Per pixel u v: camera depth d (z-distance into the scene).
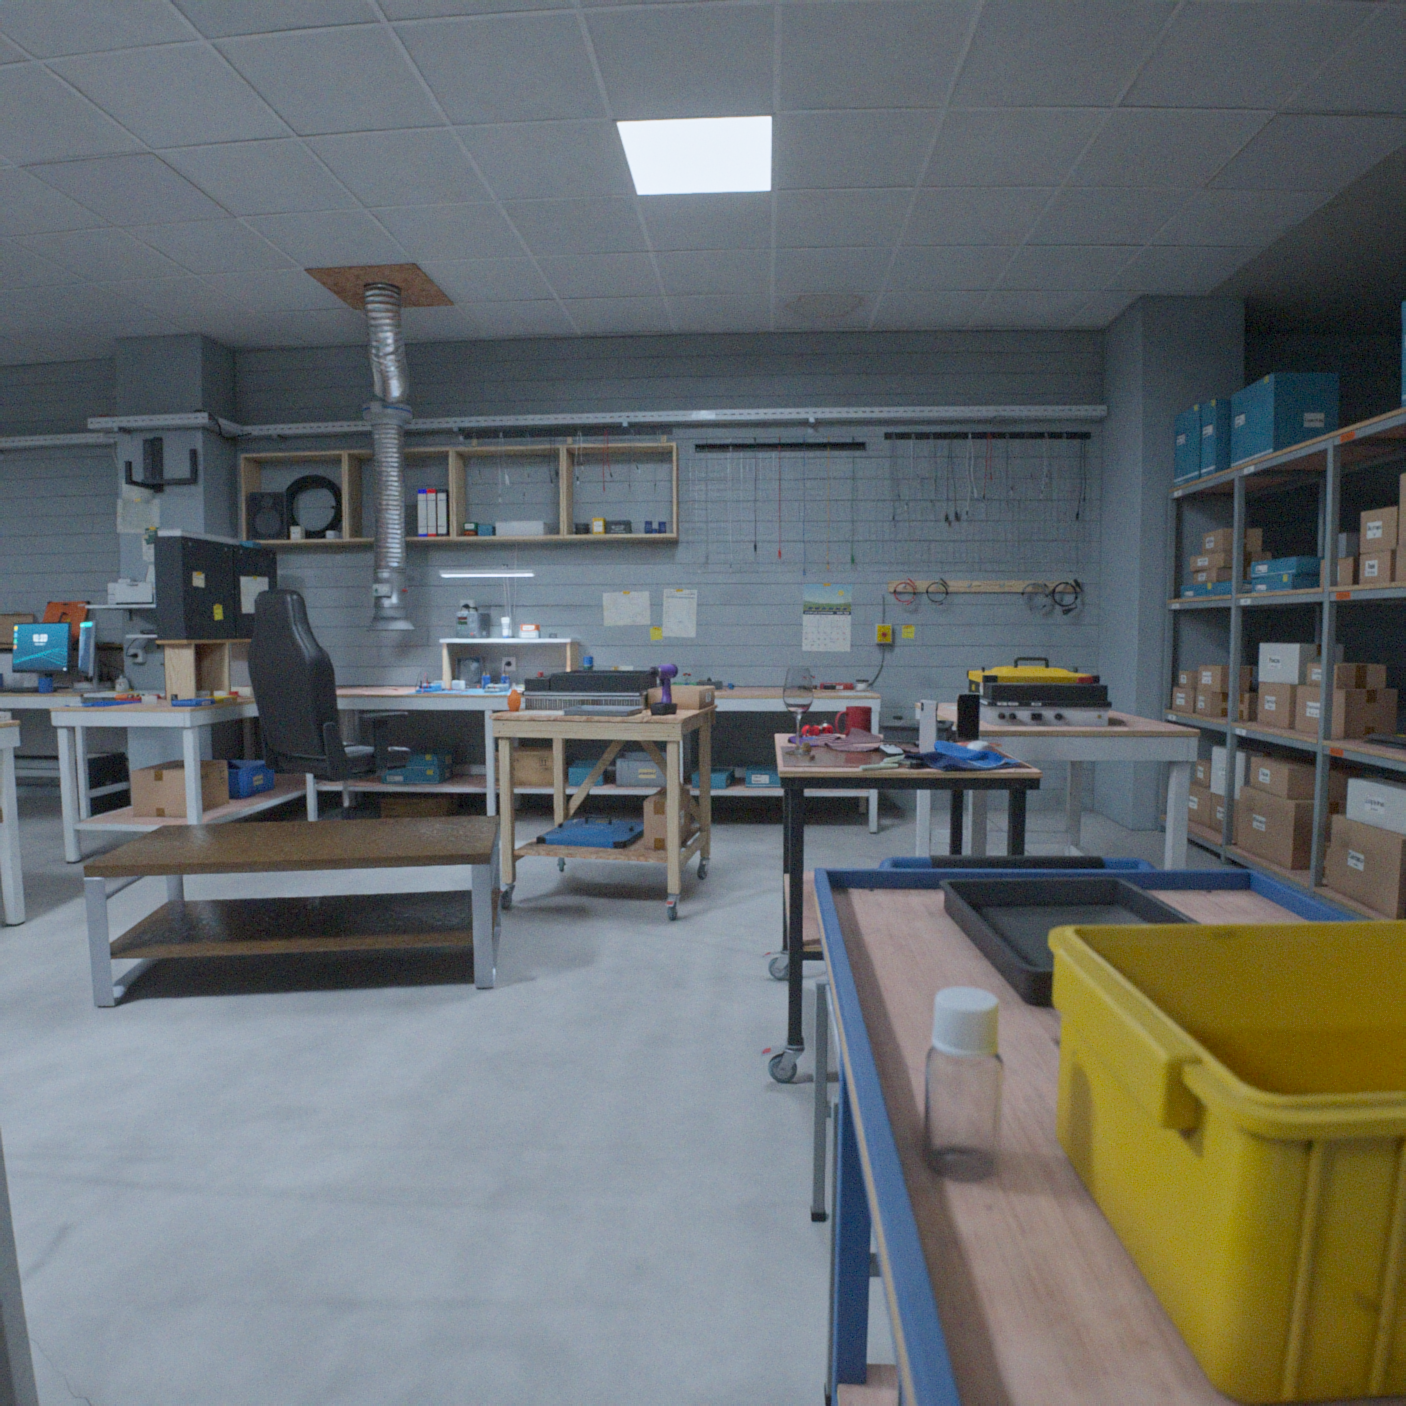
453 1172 1.860
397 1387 1.296
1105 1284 0.368
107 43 2.666
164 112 3.073
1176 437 4.860
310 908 3.151
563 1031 2.552
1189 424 4.702
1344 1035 0.473
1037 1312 0.354
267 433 5.745
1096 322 5.362
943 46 2.782
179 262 4.391
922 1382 0.298
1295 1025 0.474
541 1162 1.902
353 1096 2.168
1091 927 0.473
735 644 5.769
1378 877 3.228
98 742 5.962
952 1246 0.396
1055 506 5.582
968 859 1.050
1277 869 3.845
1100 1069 0.418
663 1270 1.567
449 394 5.766
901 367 5.580
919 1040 0.607
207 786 4.695
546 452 5.685
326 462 5.849
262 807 4.881
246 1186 1.789
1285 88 2.924
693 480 5.713
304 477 5.781
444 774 5.557
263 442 5.866
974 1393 0.314
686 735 5.657
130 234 4.035
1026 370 5.534
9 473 5.994
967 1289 0.368
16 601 6.057
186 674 4.678
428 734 5.938
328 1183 1.810
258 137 3.274
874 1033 0.619
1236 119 3.130
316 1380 1.302
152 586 5.272
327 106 3.090
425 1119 2.069
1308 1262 0.290
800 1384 1.311
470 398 5.760
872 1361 1.353
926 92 3.040
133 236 4.058
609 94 3.062
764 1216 1.720
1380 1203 0.291
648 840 3.724
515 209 3.930
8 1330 1.143
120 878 4.091
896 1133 0.492
